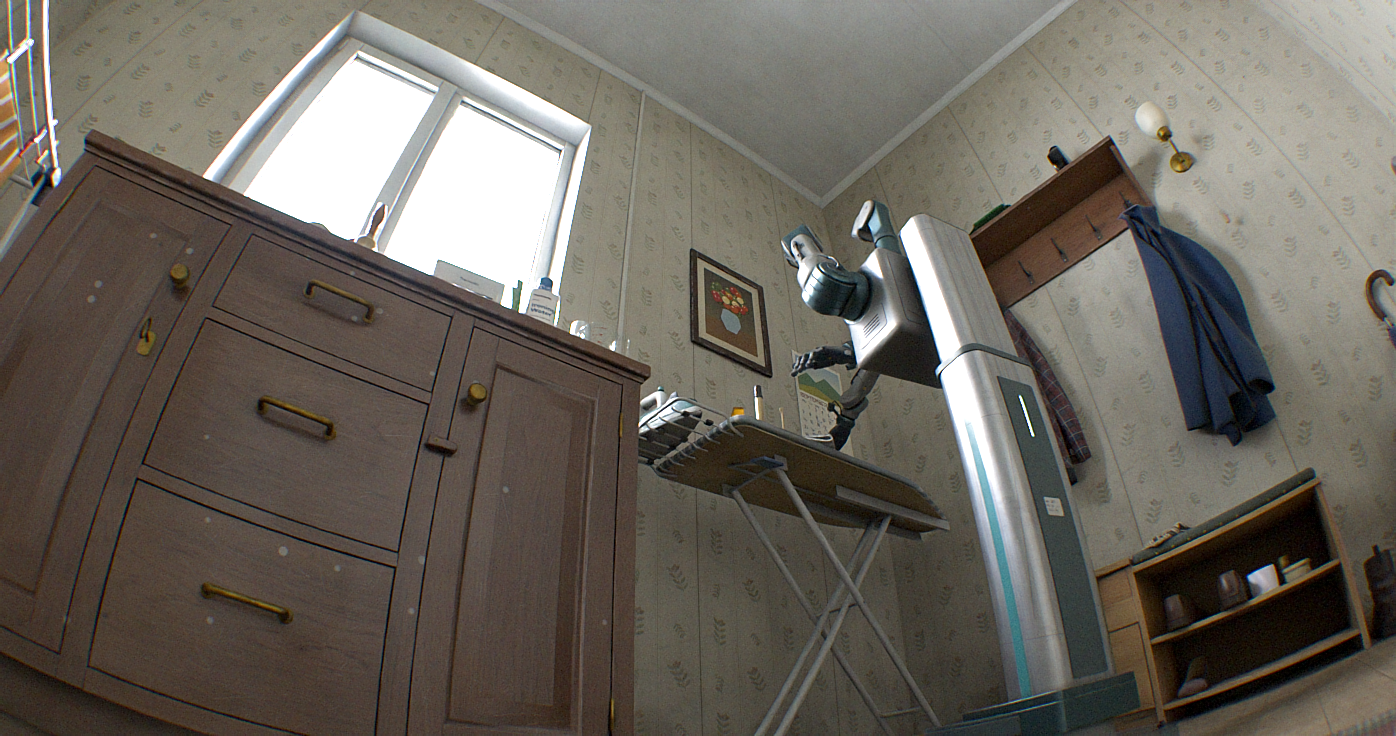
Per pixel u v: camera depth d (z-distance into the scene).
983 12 2.375
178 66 1.169
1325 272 1.154
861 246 2.995
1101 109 2.005
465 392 0.939
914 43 2.547
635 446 1.116
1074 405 1.812
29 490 0.407
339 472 0.739
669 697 1.367
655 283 2.102
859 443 2.446
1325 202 1.172
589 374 1.129
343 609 0.655
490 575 0.820
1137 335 1.683
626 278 2.001
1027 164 2.269
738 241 2.598
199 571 0.544
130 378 0.567
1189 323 1.383
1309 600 0.965
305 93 1.577
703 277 2.284
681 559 1.609
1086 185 1.918
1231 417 1.208
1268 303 1.309
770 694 1.557
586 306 1.838
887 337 1.239
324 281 0.847
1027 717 0.696
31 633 0.343
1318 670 0.750
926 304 1.195
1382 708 0.280
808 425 2.259
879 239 1.512
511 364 1.024
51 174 0.653
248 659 0.538
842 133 2.998
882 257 1.319
